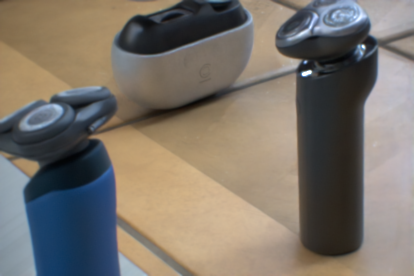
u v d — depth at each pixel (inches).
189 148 35.89
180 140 36.41
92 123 21.94
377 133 36.24
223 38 37.85
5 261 30.60
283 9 46.34
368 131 36.39
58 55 43.09
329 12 27.78
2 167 35.34
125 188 33.81
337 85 28.06
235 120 37.51
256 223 31.73
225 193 33.29
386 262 29.73
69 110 21.62
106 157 22.64
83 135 21.70
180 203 32.89
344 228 29.75
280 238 30.99
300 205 30.07
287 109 38.08
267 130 36.77
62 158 22.12
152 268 29.98
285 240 30.89
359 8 27.63
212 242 30.96
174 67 36.90
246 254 30.36
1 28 45.83
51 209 22.13
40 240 22.67
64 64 42.30
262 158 35.09
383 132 36.29
